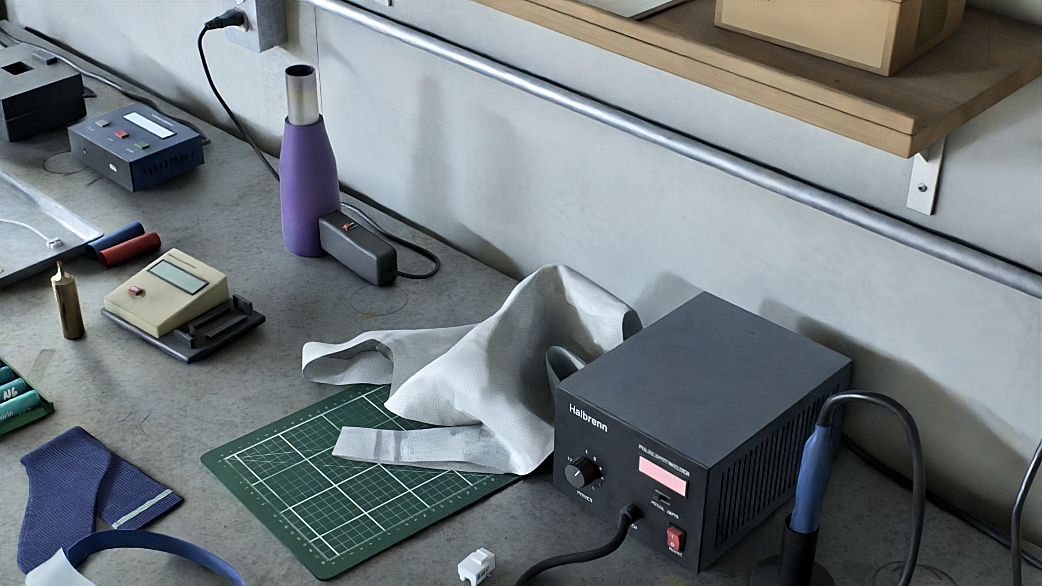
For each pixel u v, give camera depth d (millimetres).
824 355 1338
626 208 1537
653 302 1564
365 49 1744
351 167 1860
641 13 1144
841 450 1419
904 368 1360
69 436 1417
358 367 1514
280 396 1488
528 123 1592
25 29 2345
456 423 1435
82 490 1353
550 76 1539
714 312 1398
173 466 1393
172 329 1561
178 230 1772
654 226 1518
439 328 1560
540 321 1480
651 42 1098
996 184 1217
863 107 988
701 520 1229
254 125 1982
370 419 1451
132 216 1800
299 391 1495
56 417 1456
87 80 2139
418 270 1697
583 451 1305
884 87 1036
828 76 1052
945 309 1302
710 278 1491
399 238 1748
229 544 1301
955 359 1316
